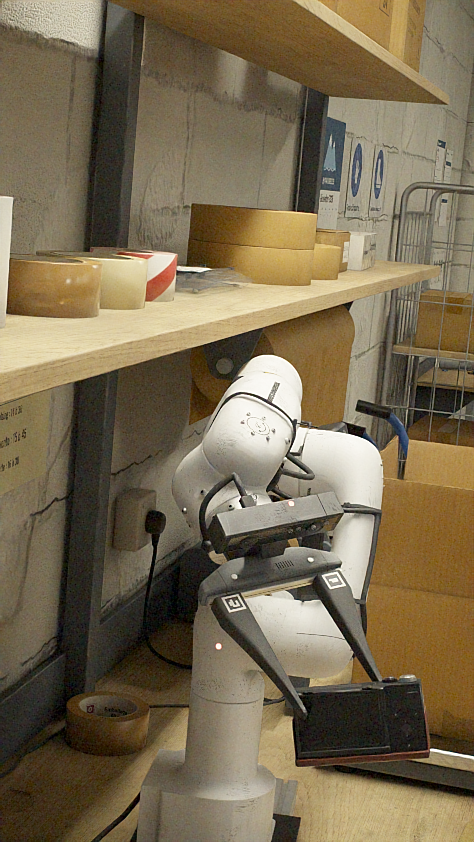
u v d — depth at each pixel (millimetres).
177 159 2243
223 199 2527
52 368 978
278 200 2928
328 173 3371
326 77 2566
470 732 1853
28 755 1840
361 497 1532
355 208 3759
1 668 1803
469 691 1845
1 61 1585
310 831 1693
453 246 6093
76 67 1797
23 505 1807
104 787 1764
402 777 1875
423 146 4853
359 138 3705
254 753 1532
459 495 1803
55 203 1785
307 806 1761
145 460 2276
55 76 1736
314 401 2245
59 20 1727
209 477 1326
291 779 1838
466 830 1727
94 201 1882
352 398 4098
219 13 1758
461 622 1837
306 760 1209
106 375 1910
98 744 1856
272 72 2750
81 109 1830
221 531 1236
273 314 1596
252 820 1513
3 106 1604
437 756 1817
